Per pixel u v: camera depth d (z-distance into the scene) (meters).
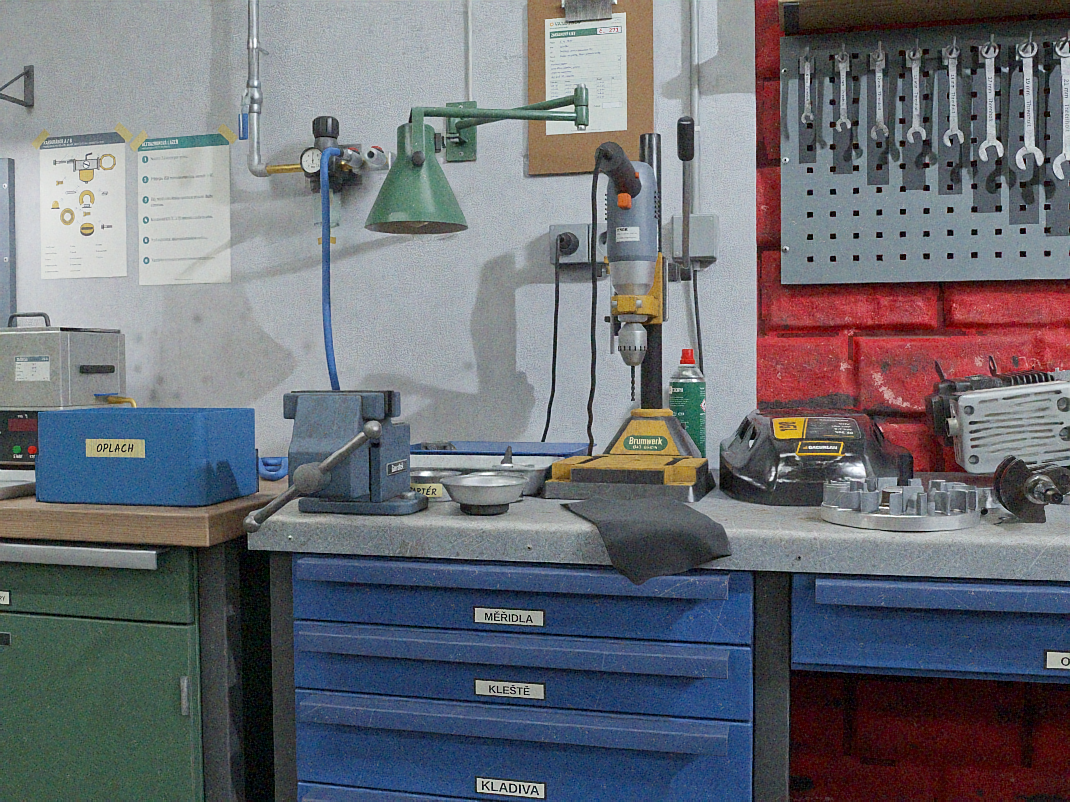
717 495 1.490
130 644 1.390
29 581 1.429
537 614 1.260
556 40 1.901
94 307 2.170
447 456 1.693
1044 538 1.109
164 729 1.382
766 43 1.828
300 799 1.349
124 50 2.133
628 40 1.870
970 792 1.786
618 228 1.506
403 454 1.377
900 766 1.821
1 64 2.208
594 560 1.228
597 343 1.913
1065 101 1.655
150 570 1.381
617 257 1.511
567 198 1.917
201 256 2.103
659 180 1.659
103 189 2.154
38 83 2.186
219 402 2.106
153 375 2.141
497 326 1.958
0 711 1.447
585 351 1.919
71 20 2.162
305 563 1.297
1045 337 1.735
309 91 2.034
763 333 1.856
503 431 1.962
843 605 1.174
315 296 2.046
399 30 1.985
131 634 1.389
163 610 1.378
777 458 1.384
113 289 2.157
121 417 1.398
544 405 1.941
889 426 1.806
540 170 1.918
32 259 2.204
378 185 2.006
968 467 1.427
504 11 1.933
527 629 1.266
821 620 1.181
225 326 2.096
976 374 1.761
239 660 1.412
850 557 1.156
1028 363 1.746
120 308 2.155
